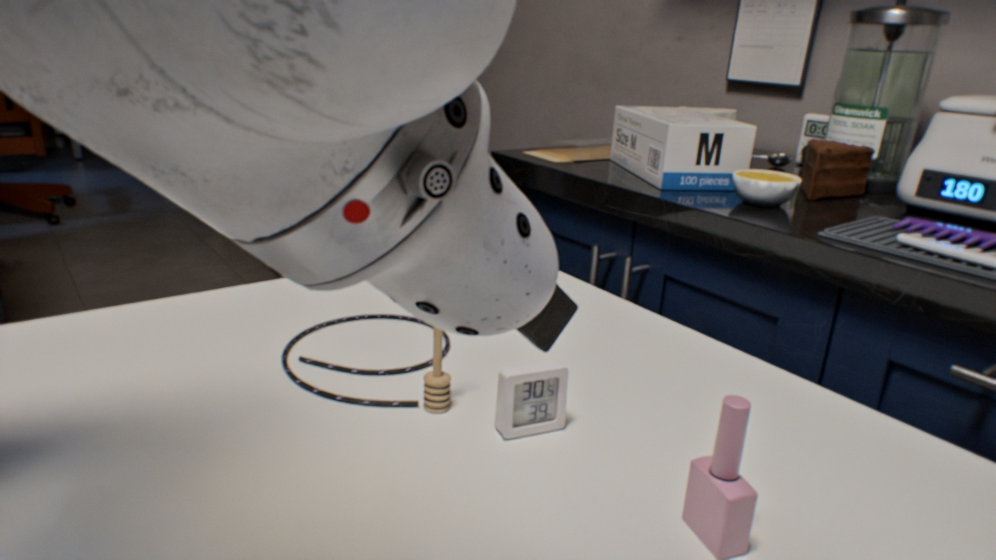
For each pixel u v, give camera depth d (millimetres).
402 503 402
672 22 1436
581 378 558
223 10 96
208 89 110
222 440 454
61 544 362
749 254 776
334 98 108
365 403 500
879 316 692
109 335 593
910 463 469
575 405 517
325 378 538
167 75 113
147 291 2854
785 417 517
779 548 383
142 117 129
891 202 904
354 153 150
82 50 115
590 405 518
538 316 222
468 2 106
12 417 470
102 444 445
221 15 97
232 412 486
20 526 373
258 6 95
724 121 945
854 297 709
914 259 662
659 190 911
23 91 137
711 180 919
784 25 1219
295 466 431
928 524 410
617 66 1578
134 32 105
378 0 97
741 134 903
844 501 426
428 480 424
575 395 532
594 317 680
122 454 436
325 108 111
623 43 1552
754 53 1273
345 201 155
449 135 165
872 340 701
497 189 182
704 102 1404
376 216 160
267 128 120
